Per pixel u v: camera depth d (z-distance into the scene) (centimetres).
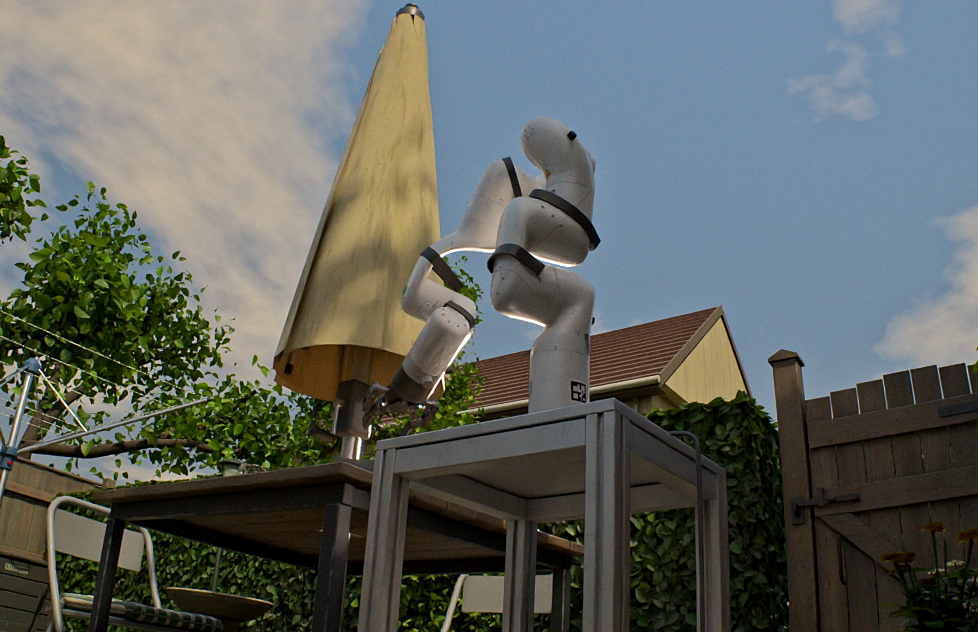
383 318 179.3
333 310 181.3
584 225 127.5
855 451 267.0
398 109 217.8
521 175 142.7
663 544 280.4
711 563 110.0
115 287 901.3
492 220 141.2
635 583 280.9
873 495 254.8
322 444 784.7
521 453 97.4
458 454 103.8
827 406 280.1
